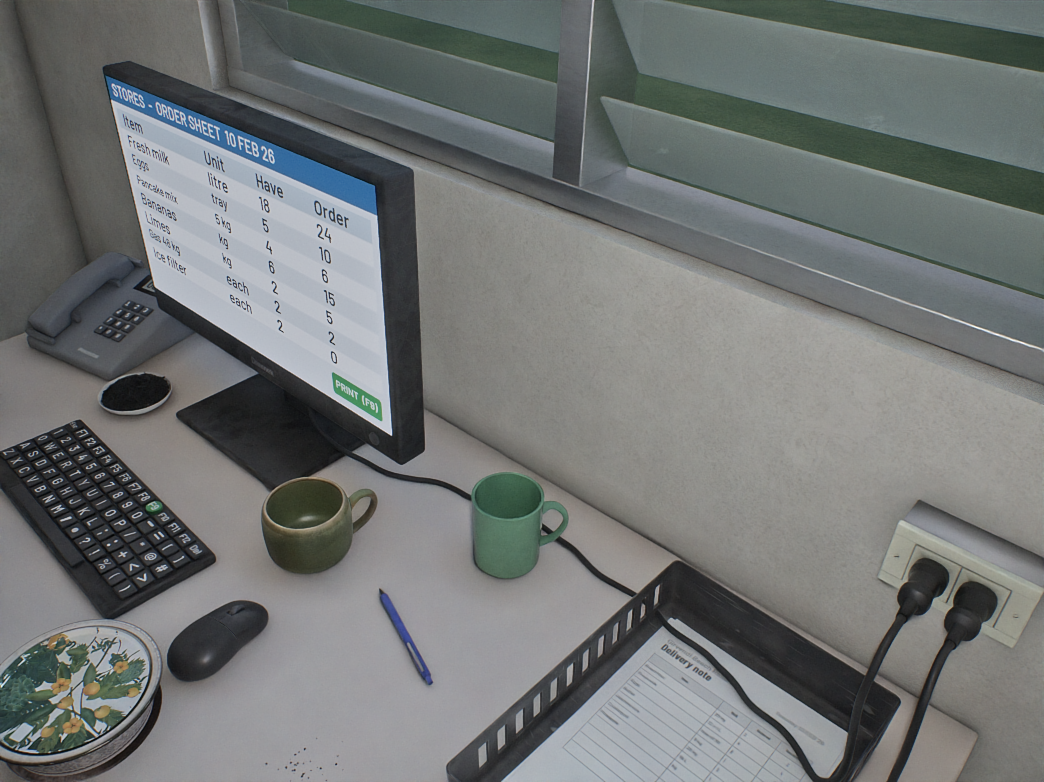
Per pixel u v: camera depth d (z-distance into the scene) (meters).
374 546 1.037
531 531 0.968
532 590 0.988
